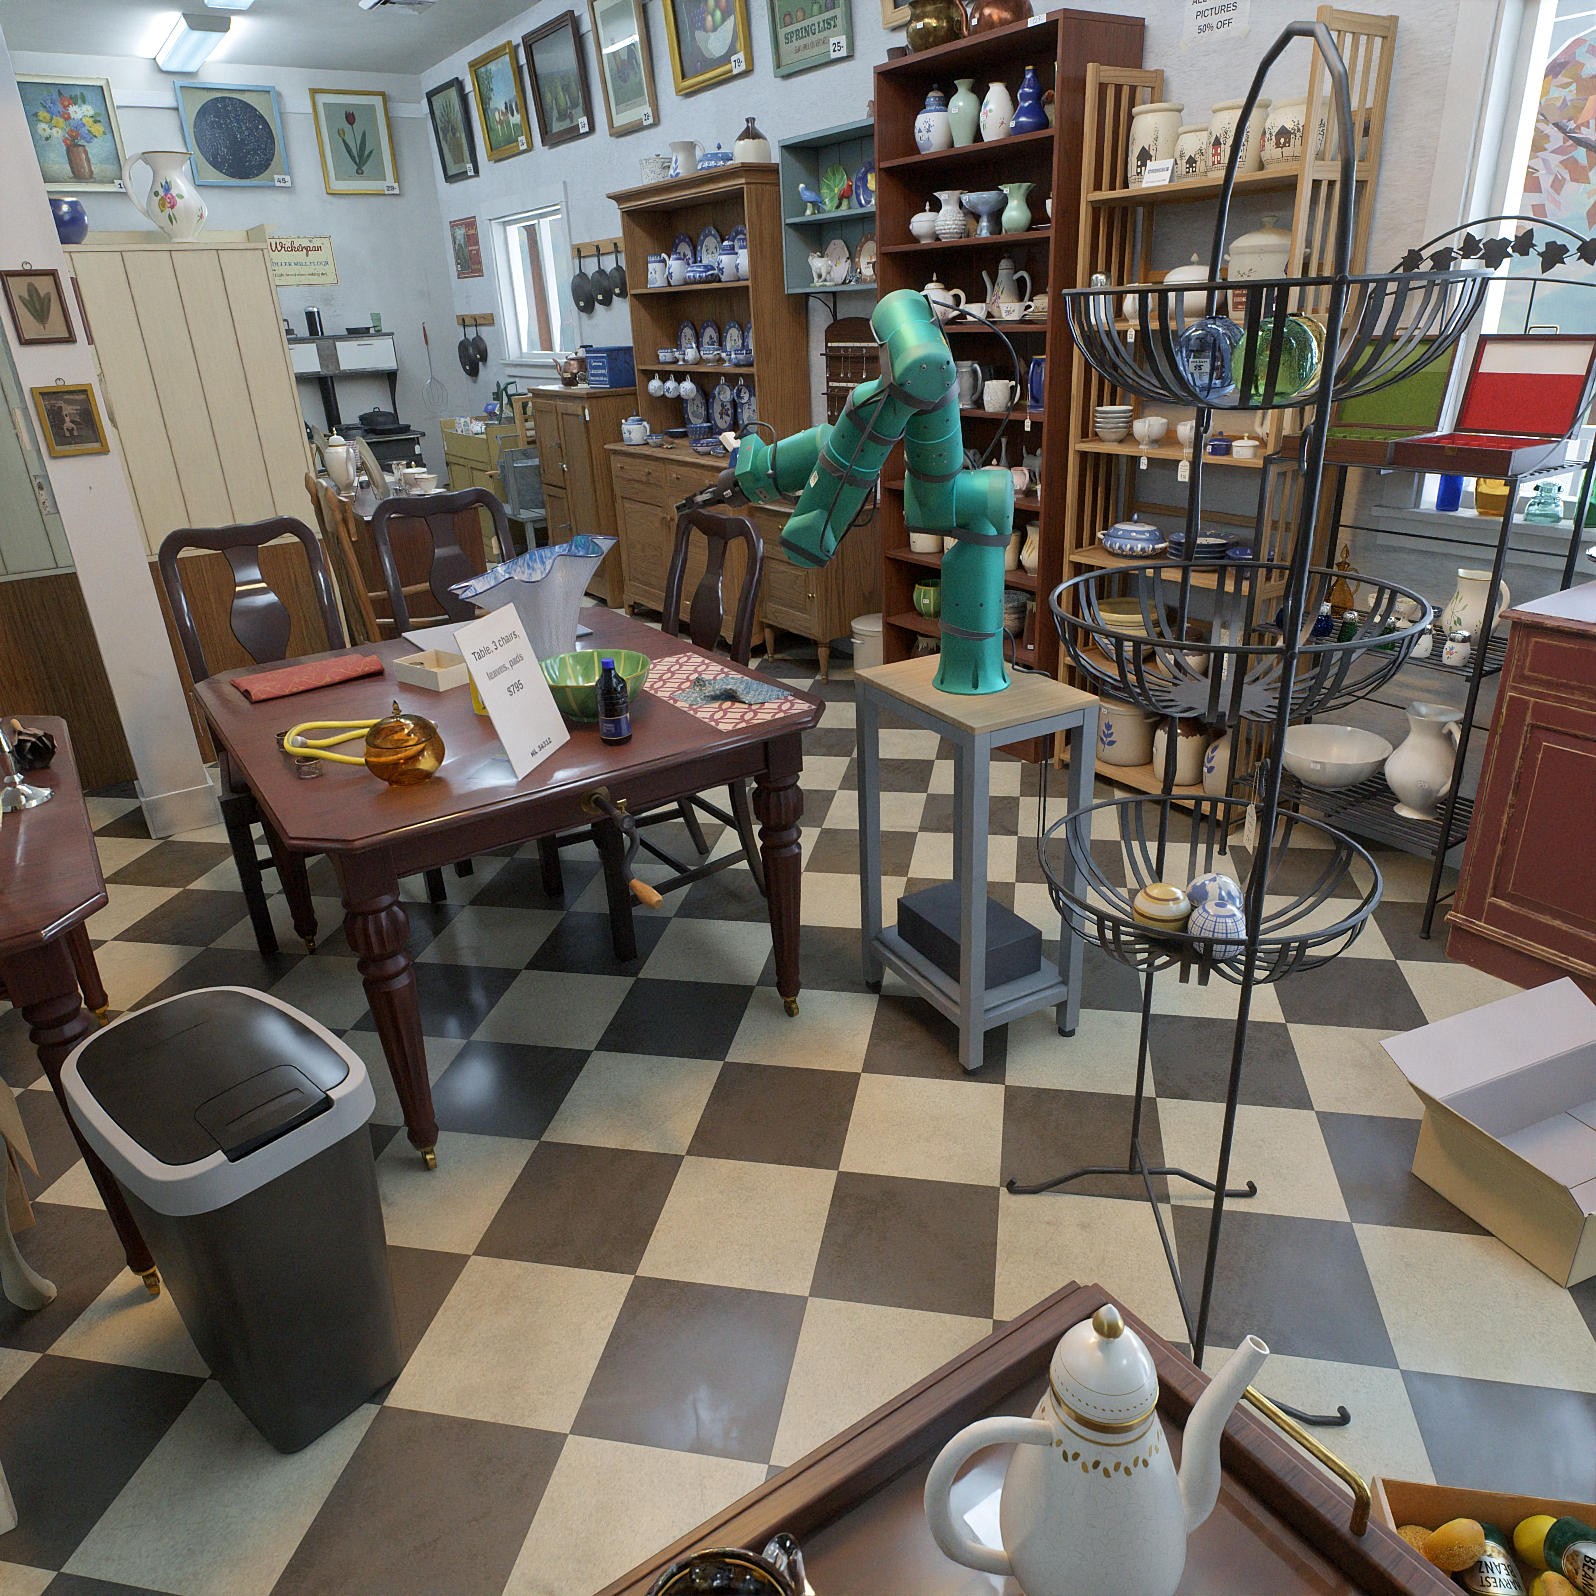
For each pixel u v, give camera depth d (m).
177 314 3.893
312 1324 1.616
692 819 3.403
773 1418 1.702
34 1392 1.802
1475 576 2.788
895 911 3.093
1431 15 2.695
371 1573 1.517
